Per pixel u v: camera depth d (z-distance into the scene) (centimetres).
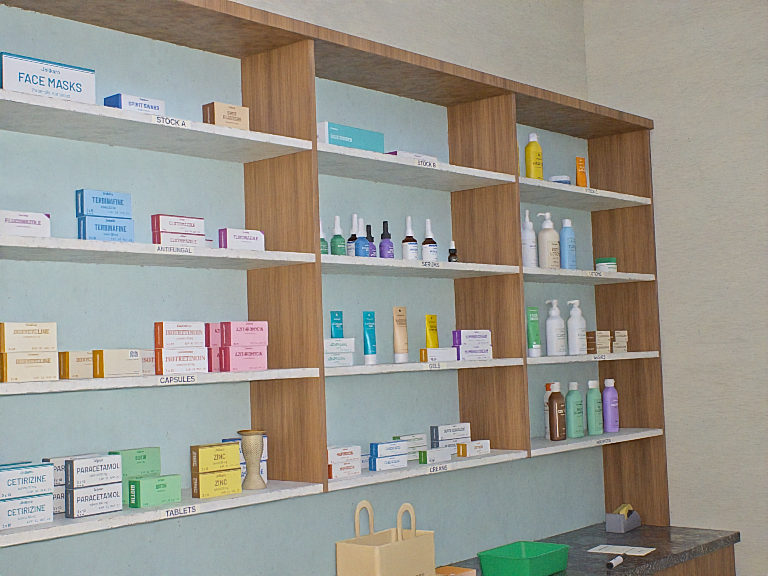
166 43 235.5
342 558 228.9
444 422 297.9
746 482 331.7
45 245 185.8
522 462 324.1
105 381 192.8
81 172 217.4
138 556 221.2
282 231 240.7
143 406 224.6
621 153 356.5
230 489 218.6
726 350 336.8
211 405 237.9
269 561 247.3
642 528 341.0
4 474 182.9
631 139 354.3
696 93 345.2
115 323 220.9
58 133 209.9
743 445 332.6
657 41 354.4
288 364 238.5
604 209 358.9
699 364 342.4
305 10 271.1
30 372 188.0
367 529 272.2
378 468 252.1
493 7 332.4
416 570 233.4
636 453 350.4
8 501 183.5
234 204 246.8
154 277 228.9
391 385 282.6
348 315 272.3
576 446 306.4
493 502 312.0
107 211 202.9
